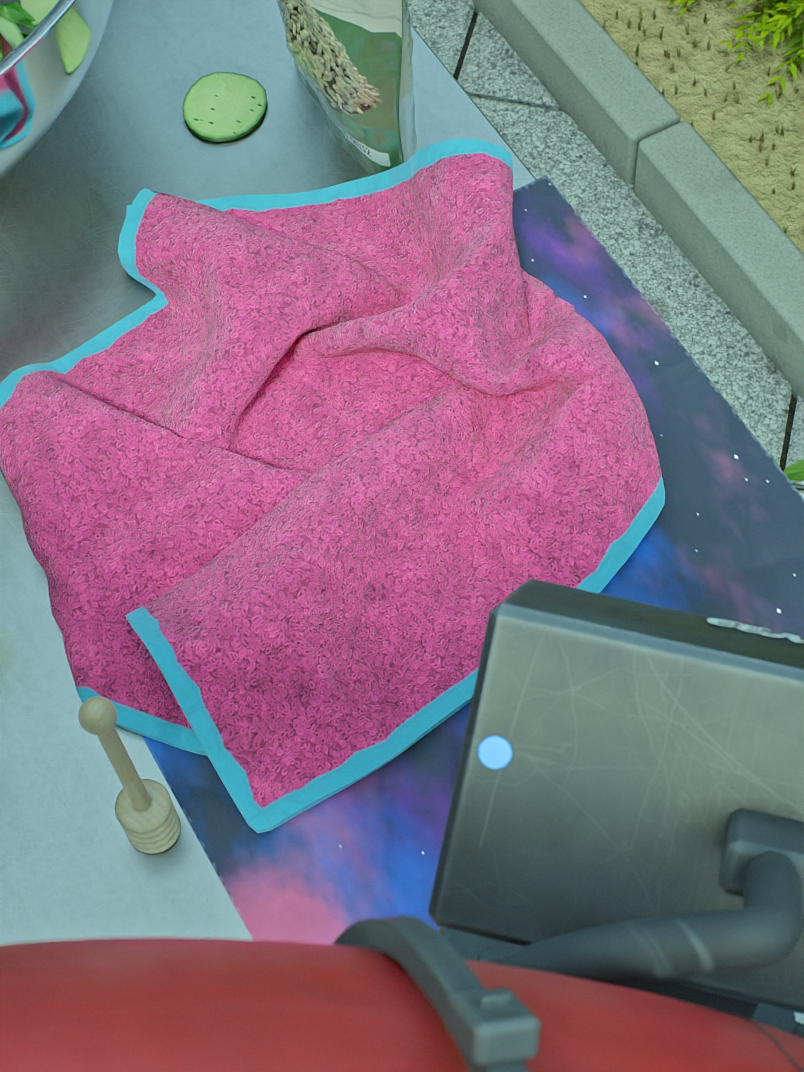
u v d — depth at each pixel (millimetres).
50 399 730
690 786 240
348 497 692
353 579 693
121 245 756
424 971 163
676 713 239
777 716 237
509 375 707
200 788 674
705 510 723
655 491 718
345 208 799
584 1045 171
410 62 762
